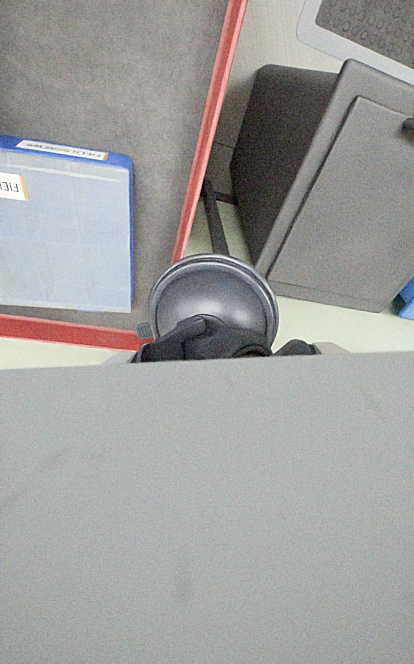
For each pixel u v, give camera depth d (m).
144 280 0.379
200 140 0.274
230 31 0.214
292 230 0.534
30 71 0.231
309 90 0.503
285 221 0.530
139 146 0.273
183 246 0.311
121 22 0.217
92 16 0.214
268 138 0.667
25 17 0.211
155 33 0.222
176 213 0.321
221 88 0.222
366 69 0.390
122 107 0.252
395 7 0.782
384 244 0.571
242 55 0.829
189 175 0.295
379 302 0.695
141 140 0.270
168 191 0.304
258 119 0.766
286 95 0.600
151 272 0.371
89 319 0.417
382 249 0.579
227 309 0.113
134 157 0.279
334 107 0.416
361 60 0.855
